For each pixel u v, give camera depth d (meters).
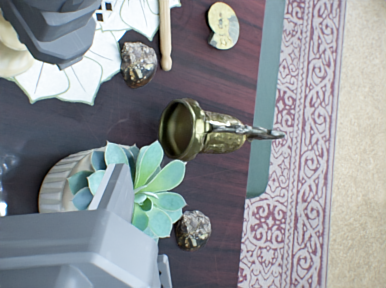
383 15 2.118
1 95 0.575
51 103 0.609
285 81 1.736
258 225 1.613
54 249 0.157
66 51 0.413
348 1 1.984
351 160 1.929
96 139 0.640
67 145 0.617
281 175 1.692
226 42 0.769
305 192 1.756
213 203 0.745
